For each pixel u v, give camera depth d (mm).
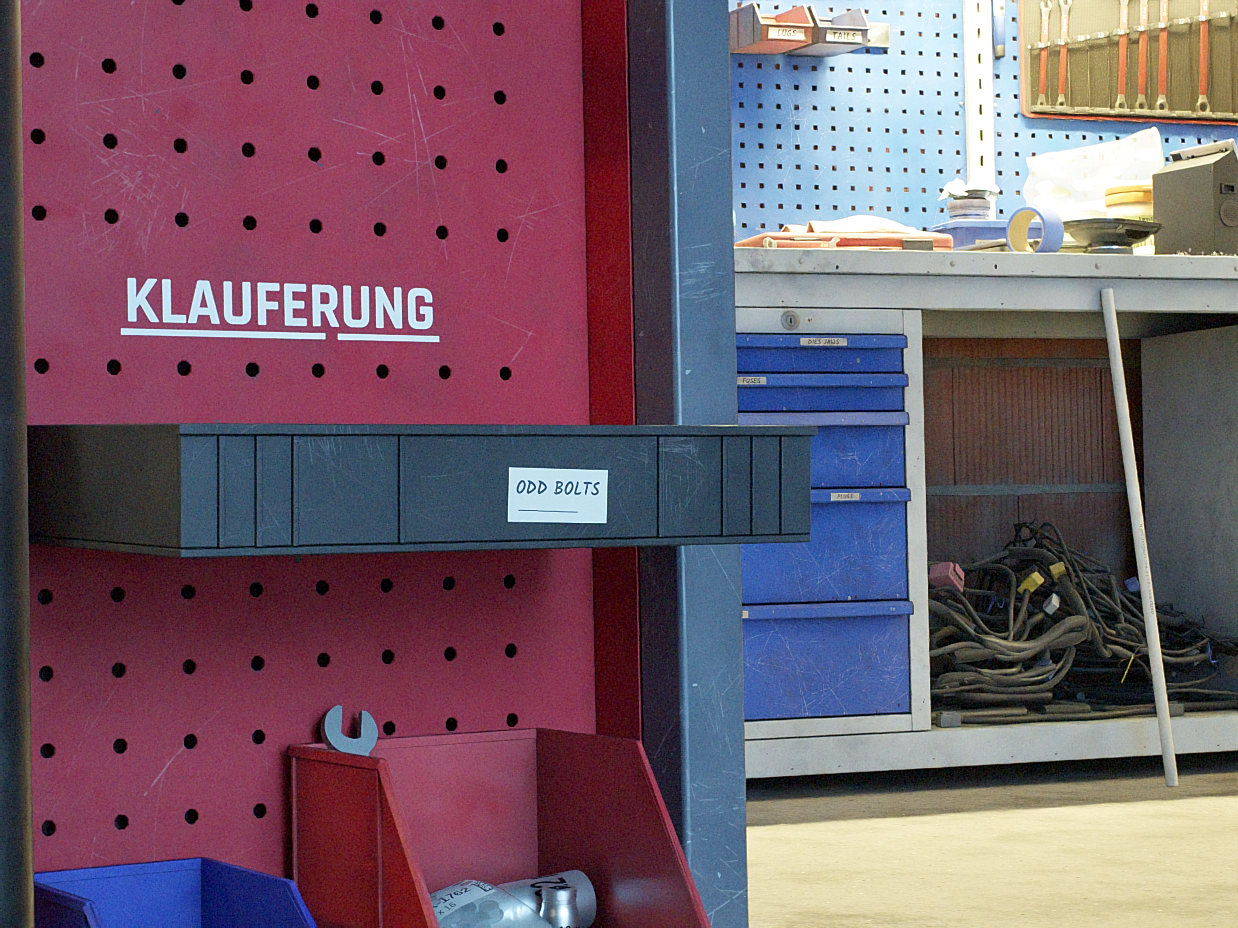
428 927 1241
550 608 1465
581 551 1477
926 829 3836
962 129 5167
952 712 4448
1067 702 4660
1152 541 5158
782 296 4285
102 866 1306
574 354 1479
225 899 1308
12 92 599
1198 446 5003
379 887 1279
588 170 1484
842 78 5080
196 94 1360
